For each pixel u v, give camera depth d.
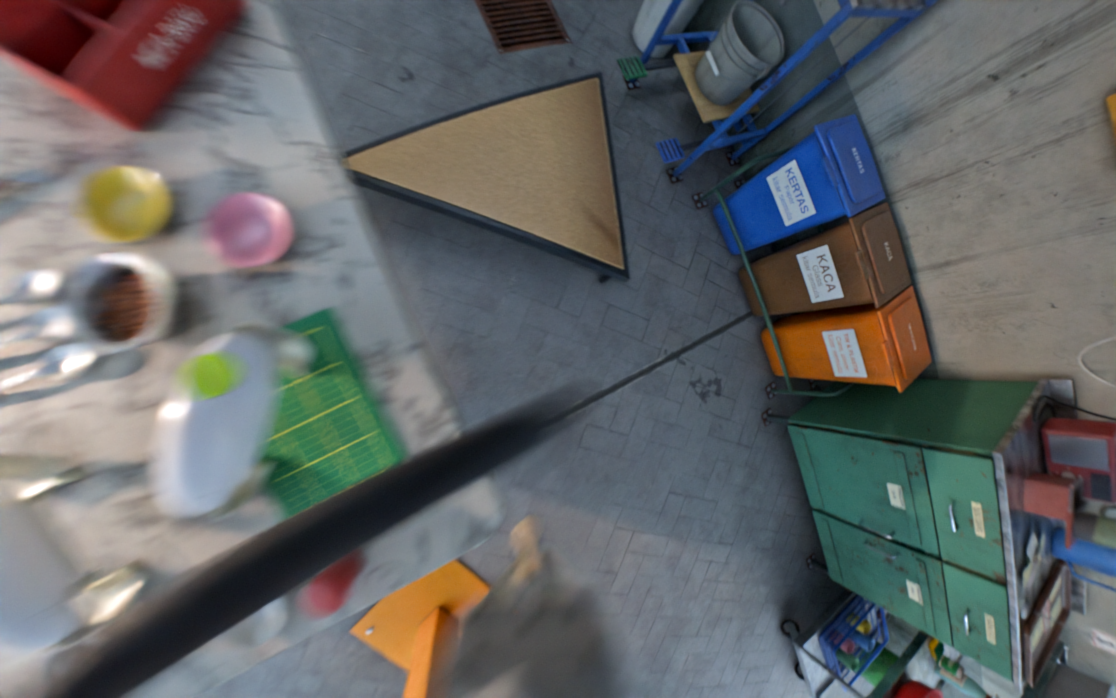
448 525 0.422
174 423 0.239
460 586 1.123
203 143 0.337
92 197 0.291
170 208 0.328
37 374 0.281
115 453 0.310
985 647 0.896
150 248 0.323
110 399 0.310
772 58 1.041
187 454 0.242
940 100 0.813
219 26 0.328
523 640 0.120
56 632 0.227
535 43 1.227
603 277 1.253
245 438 0.279
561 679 0.101
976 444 0.785
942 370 1.108
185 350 0.335
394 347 0.405
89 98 0.257
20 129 0.278
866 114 0.991
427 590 1.090
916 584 1.070
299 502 0.367
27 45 0.233
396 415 0.405
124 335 0.299
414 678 0.837
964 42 0.715
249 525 0.352
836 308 1.261
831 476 1.274
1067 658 0.984
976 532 0.825
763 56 1.076
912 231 1.026
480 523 0.434
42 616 0.220
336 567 0.345
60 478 0.283
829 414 1.280
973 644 0.932
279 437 0.362
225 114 0.344
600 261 1.082
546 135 1.032
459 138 0.953
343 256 0.387
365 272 0.395
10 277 0.278
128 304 0.303
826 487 1.322
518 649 0.116
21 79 0.276
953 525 0.853
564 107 1.050
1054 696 0.863
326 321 0.379
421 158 0.921
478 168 0.970
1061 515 0.687
